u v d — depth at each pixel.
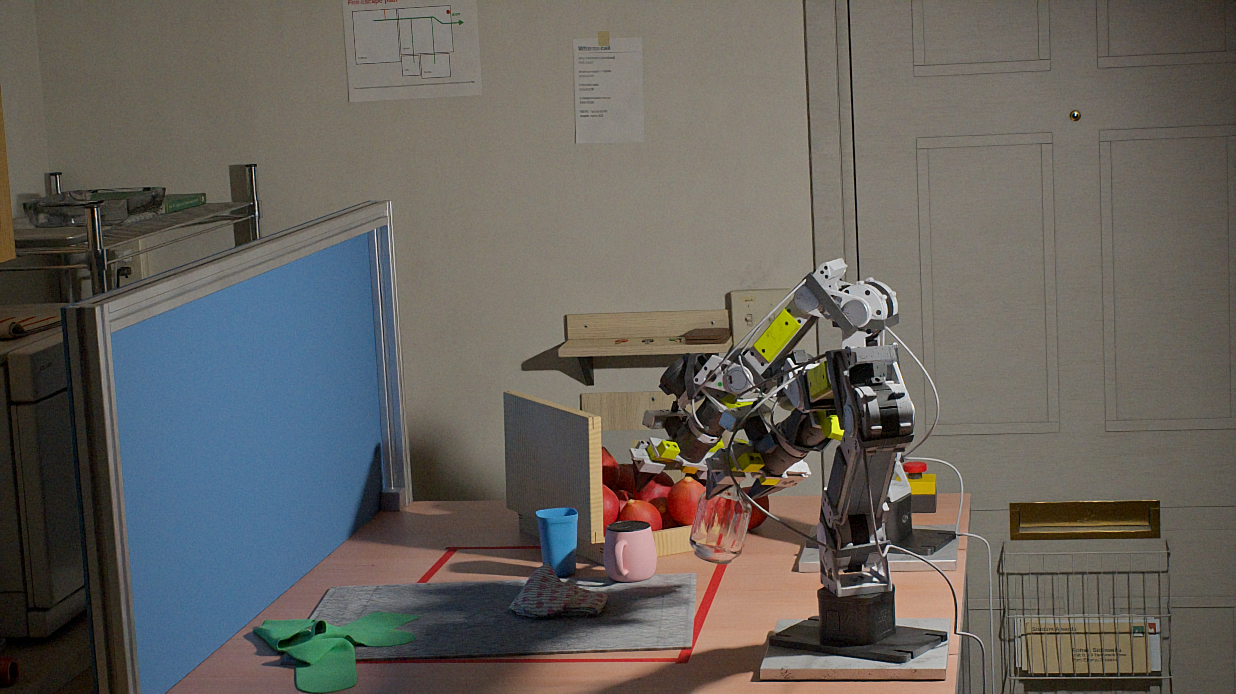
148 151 4.858
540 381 4.804
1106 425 4.635
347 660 3.226
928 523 3.882
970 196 4.611
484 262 4.784
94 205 3.931
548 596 3.397
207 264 3.247
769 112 4.647
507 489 3.970
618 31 4.669
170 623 3.157
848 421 2.965
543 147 4.728
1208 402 4.601
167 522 3.157
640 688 3.042
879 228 4.648
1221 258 4.555
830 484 3.082
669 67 4.664
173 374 3.194
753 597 3.468
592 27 4.676
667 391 3.831
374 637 3.326
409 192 4.786
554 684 3.080
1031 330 4.633
